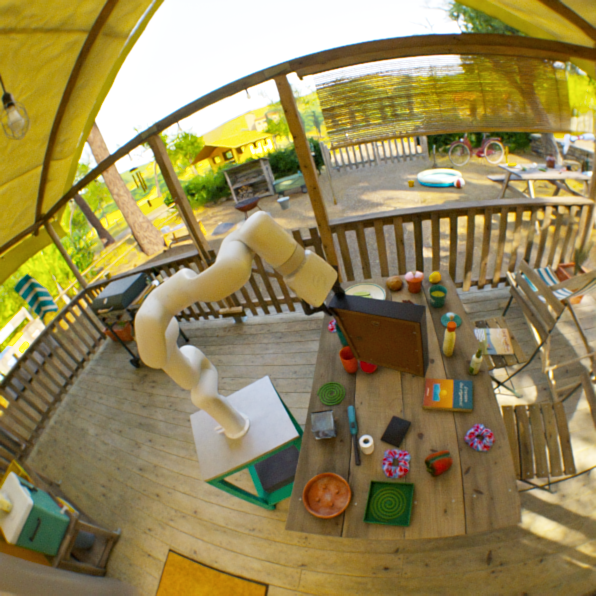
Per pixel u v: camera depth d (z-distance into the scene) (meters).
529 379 1.364
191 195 9.411
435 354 1.020
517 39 0.797
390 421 0.846
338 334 1.181
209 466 0.879
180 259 2.456
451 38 0.958
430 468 0.639
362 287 1.512
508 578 0.550
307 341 2.374
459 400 0.802
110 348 3.298
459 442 0.702
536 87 0.966
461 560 0.738
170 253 6.039
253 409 1.066
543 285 0.953
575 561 0.417
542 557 0.541
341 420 0.922
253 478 1.346
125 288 2.143
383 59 1.171
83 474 1.617
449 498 0.572
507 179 3.033
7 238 1.972
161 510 1.331
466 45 0.945
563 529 0.585
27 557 0.543
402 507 0.601
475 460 0.632
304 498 0.689
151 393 2.341
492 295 2.091
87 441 1.949
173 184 1.960
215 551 1.074
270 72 1.334
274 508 1.252
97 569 0.842
